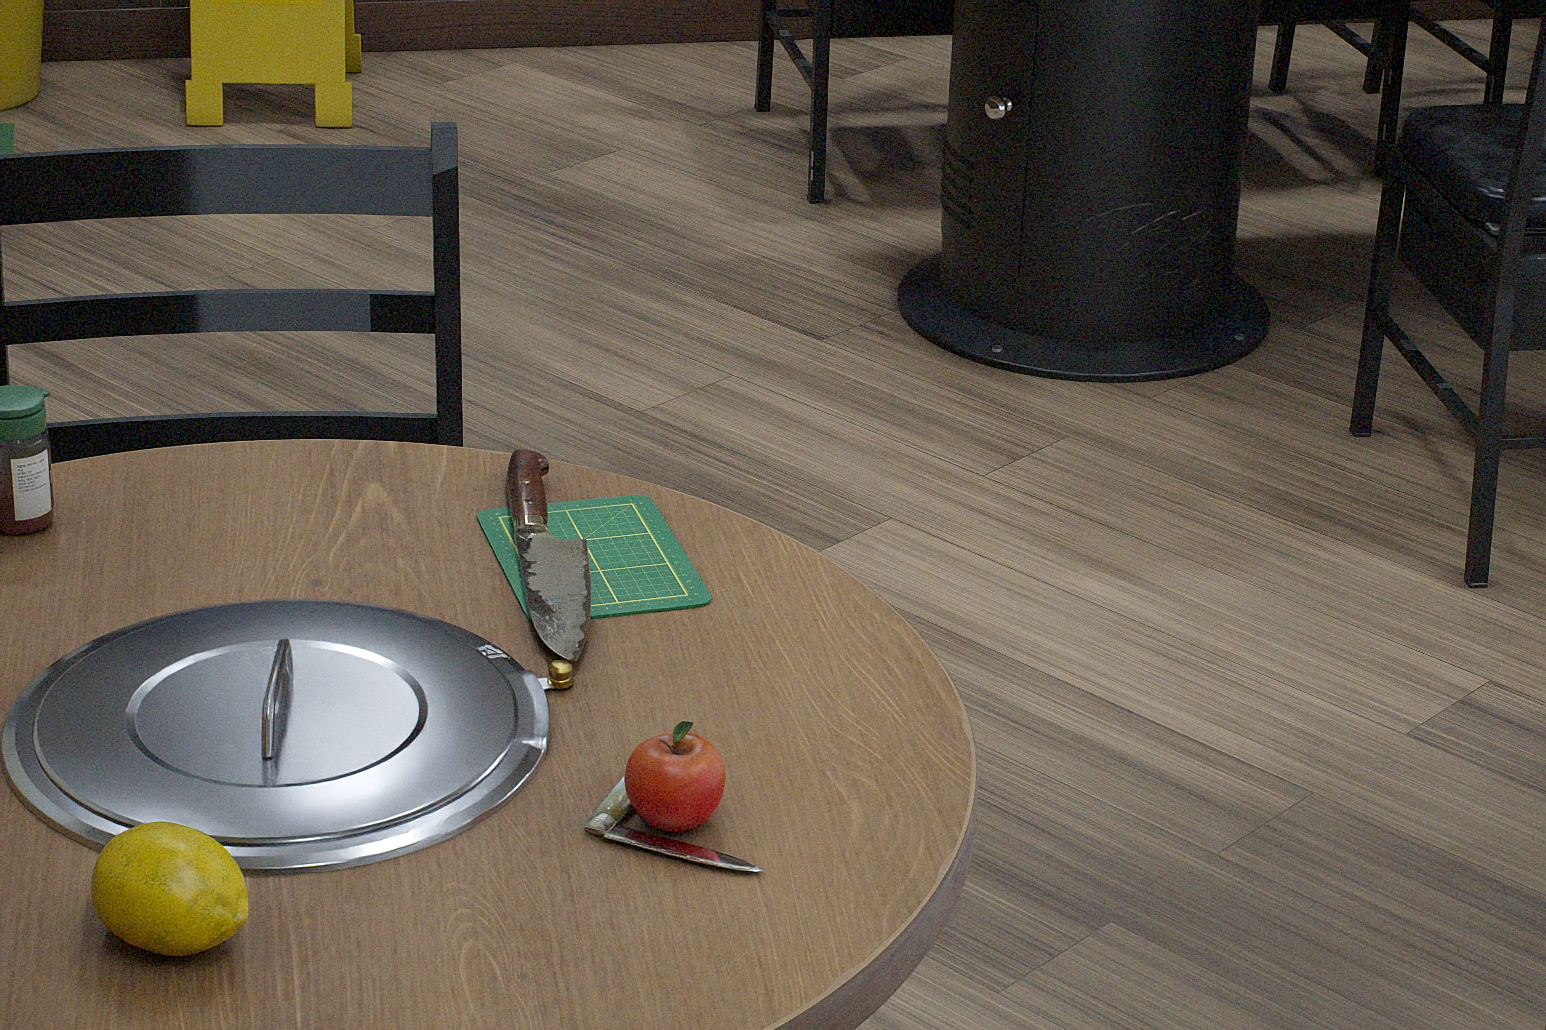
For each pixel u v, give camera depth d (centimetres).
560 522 235.1
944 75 565.1
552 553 228.5
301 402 431.1
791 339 455.9
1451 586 392.9
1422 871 333.9
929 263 477.7
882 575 390.7
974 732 357.0
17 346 445.0
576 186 509.0
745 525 236.2
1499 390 384.6
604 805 198.2
